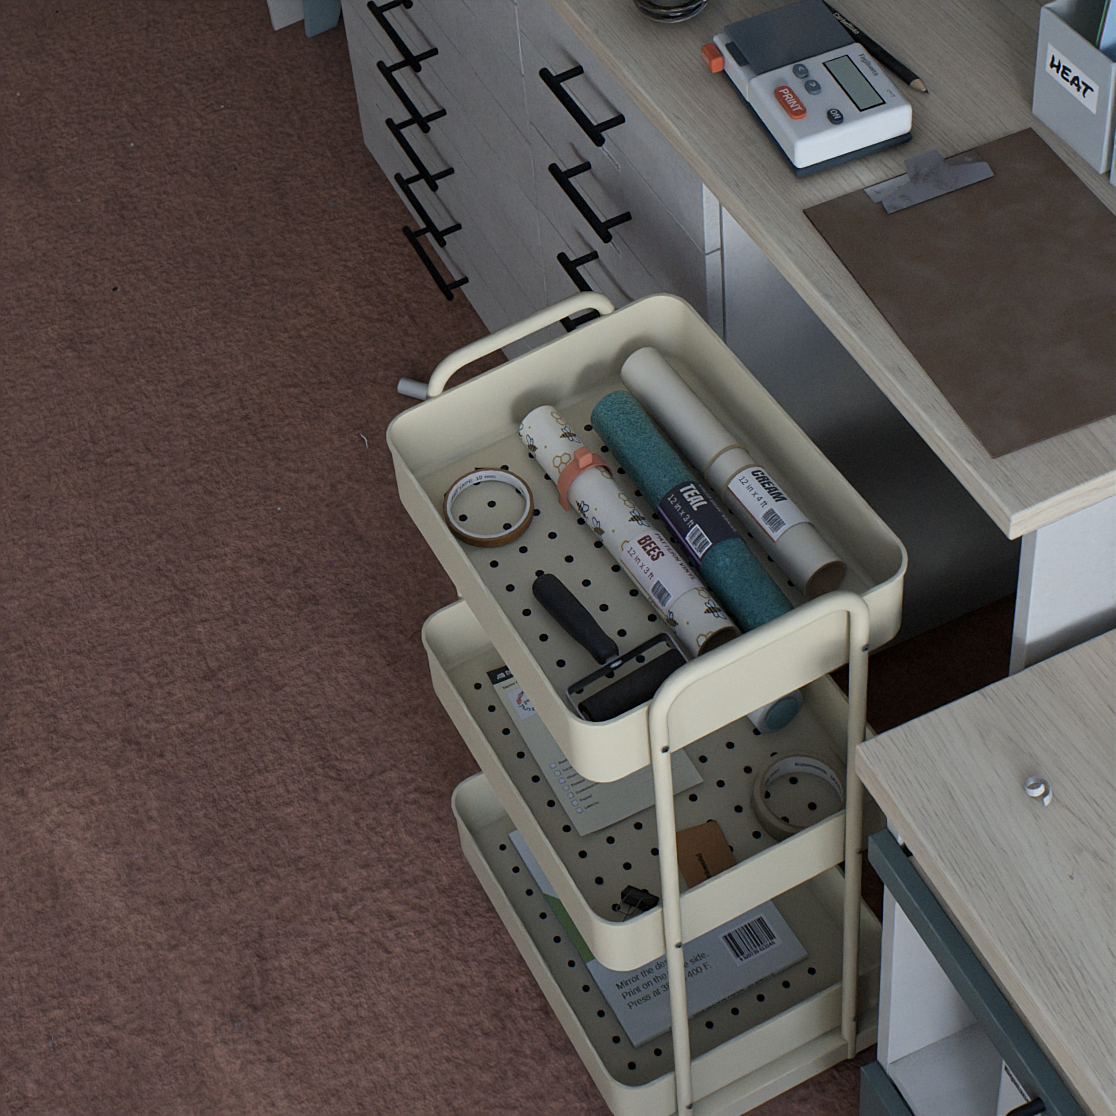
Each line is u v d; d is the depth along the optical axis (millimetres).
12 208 3646
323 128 3601
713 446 1961
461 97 2786
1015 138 1905
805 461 1913
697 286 2174
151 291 3409
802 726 2118
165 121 3718
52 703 2863
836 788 2054
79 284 3463
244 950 2530
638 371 2053
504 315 2951
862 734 1854
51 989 2554
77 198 3624
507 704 2216
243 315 3318
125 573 2997
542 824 2109
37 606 2992
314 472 3048
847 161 1932
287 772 2695
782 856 1957
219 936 2552
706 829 2059
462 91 2772
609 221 2295
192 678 2837
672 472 1946
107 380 3286
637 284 2355
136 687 2848
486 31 2583
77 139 3742
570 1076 2327
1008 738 1668
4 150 3769
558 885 2025
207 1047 2453
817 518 1931
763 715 2092
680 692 1718
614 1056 2225
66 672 2895
